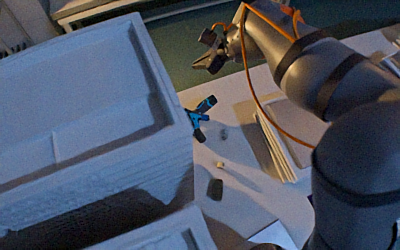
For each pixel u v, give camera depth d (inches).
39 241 18.04
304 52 13.05
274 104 35.60
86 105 12.66
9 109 12.52
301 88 13.17
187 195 27.69
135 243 9.69
